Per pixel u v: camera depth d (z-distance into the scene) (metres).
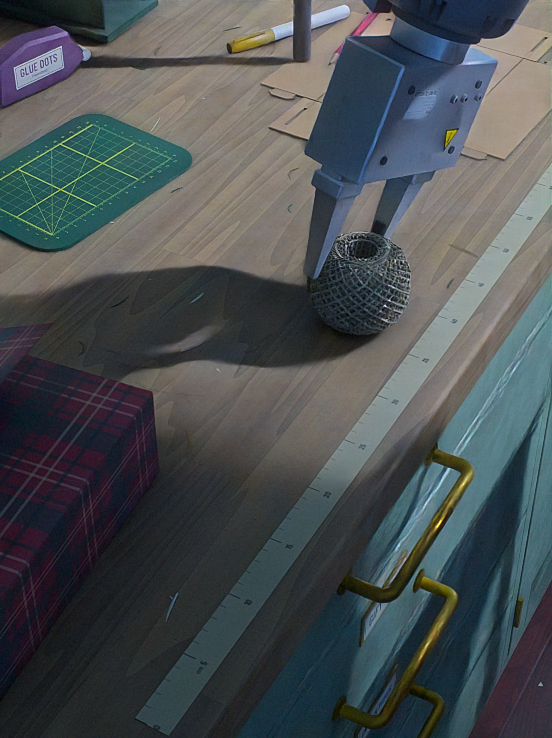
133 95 1.267
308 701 1.024
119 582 0.831
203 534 0.859
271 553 0.847
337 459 0.908
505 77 1.284
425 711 1.412
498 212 1.123
